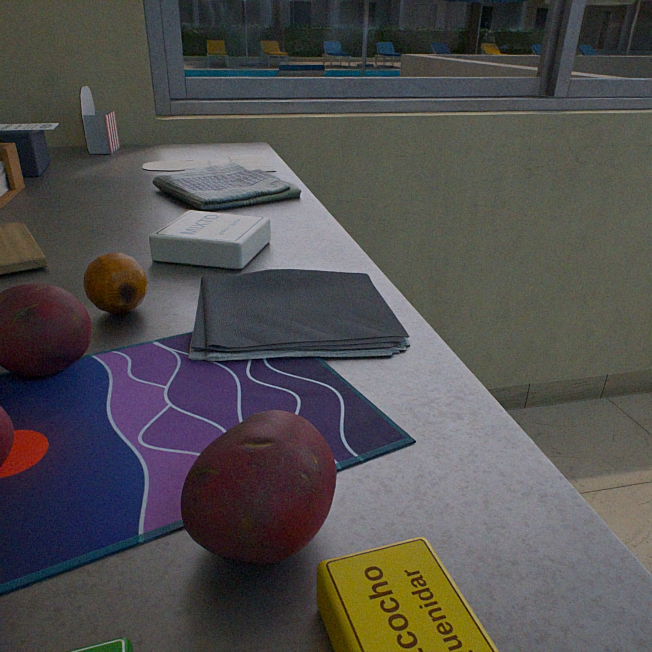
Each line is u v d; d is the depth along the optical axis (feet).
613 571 0.968
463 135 4.979
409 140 4.895
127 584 0.931
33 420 1.303
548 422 6.421
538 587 0.938
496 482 1.154
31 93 4.129
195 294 1.941
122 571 0.953
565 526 1.054
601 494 5.431
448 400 1.408
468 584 0.941
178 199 3.000
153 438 1.253
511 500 1.111
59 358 1.383
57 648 0.834
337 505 1.092
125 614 0.883
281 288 1.905
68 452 1.207
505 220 5.460
